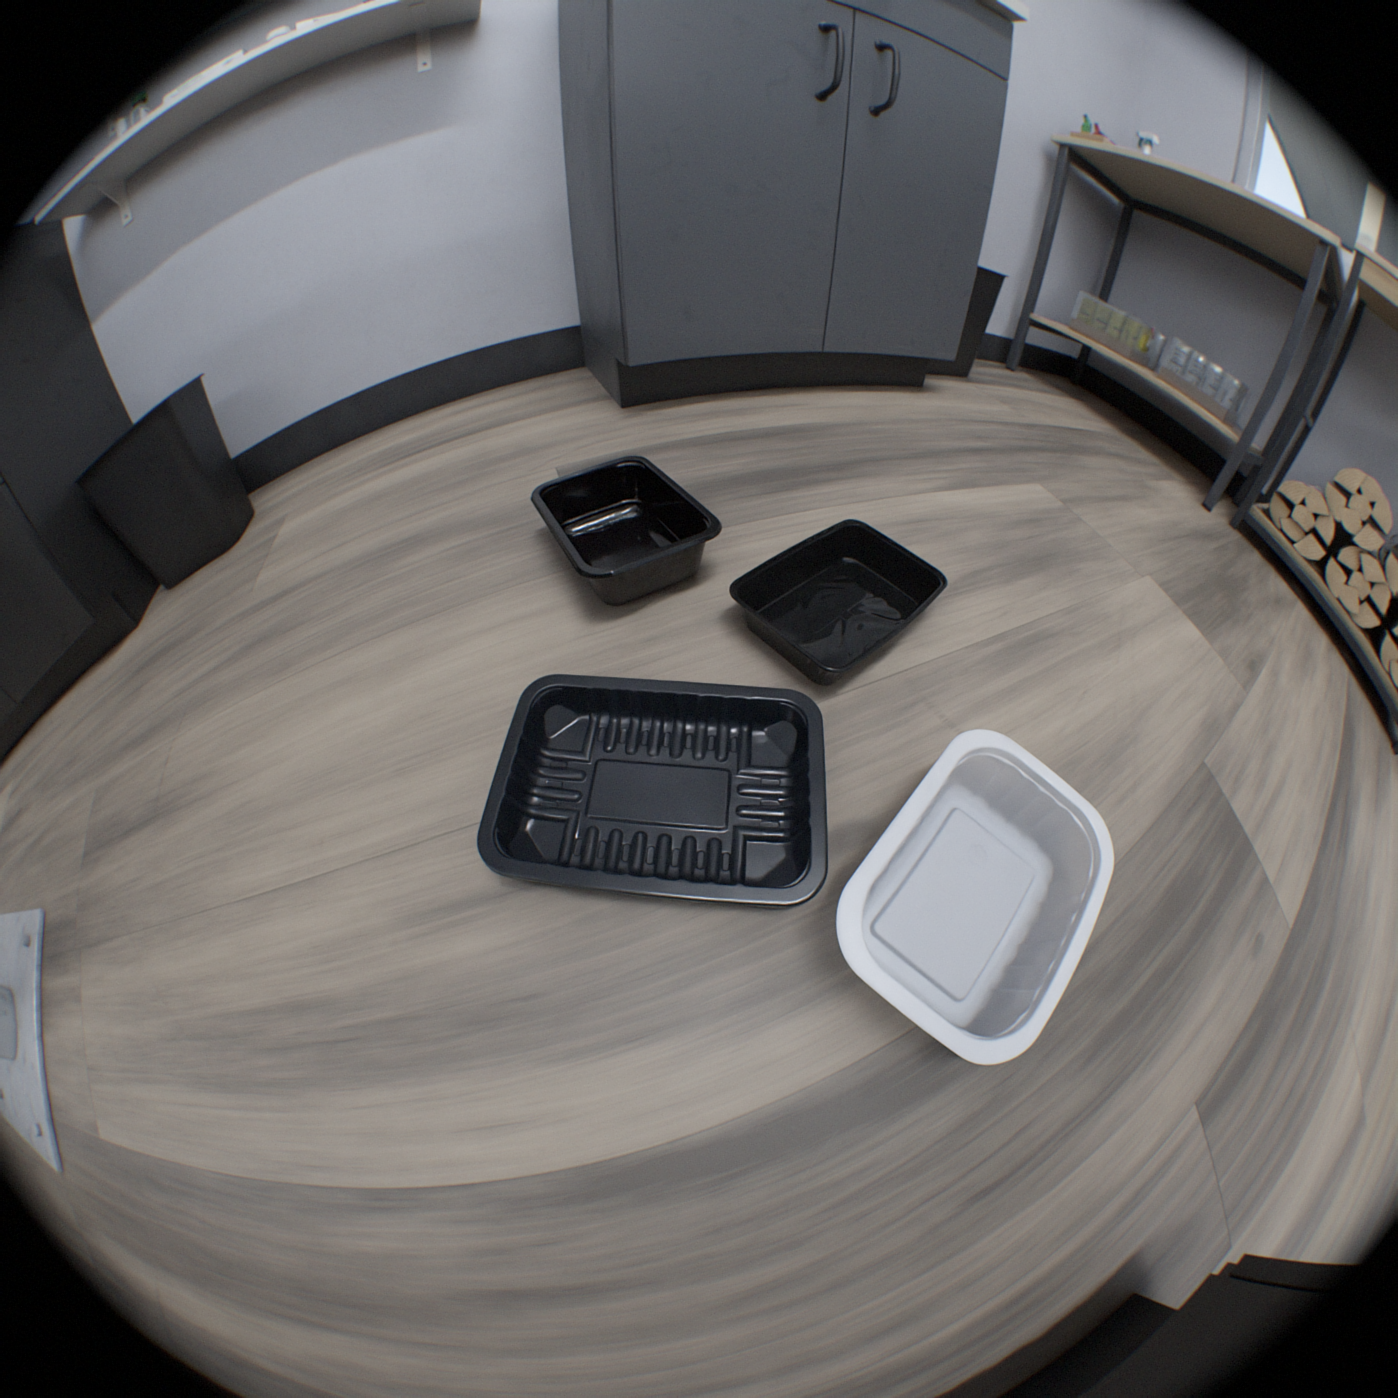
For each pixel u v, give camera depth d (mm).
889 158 345
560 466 557
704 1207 167
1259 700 368
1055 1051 204
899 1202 162
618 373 616
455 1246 132
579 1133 190
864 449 598
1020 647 391
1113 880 266
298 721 334
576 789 307
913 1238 145
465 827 292
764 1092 208
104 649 396
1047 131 396
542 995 235
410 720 338
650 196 356
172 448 328
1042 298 932
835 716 345
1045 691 363
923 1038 221
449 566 444
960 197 404
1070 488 606
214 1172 100
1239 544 634
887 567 421
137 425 253
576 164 402
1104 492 623
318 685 357
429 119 262
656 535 459
